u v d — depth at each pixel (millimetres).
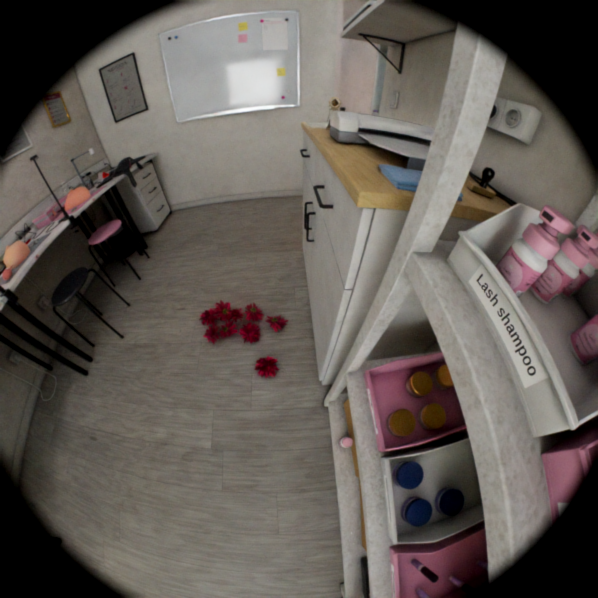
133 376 1002
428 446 386
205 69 1035
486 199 285
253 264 1518
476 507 267
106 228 1189
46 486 512
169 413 898
